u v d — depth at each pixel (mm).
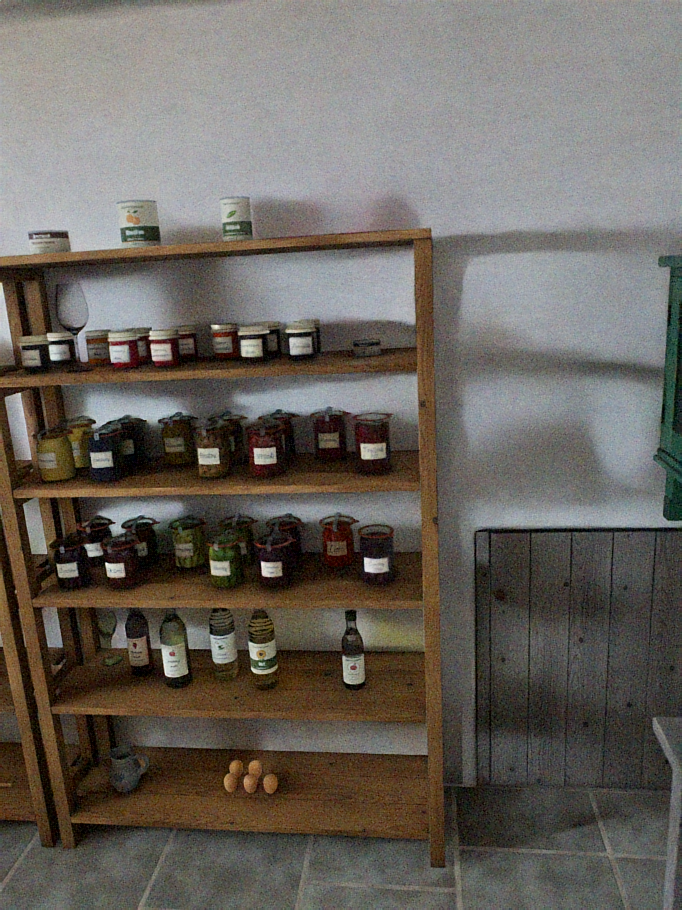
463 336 1969
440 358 1992
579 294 1903
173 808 2145
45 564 2246
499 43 1776
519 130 1820
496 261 1908
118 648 2354
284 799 2156
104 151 1960
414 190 1888
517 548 2108
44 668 2016
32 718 2076
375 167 1885
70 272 2059
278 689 2065
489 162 1848
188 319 2052
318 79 1848
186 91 1895
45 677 2020
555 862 2017
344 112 1860
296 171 1912
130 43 1881
